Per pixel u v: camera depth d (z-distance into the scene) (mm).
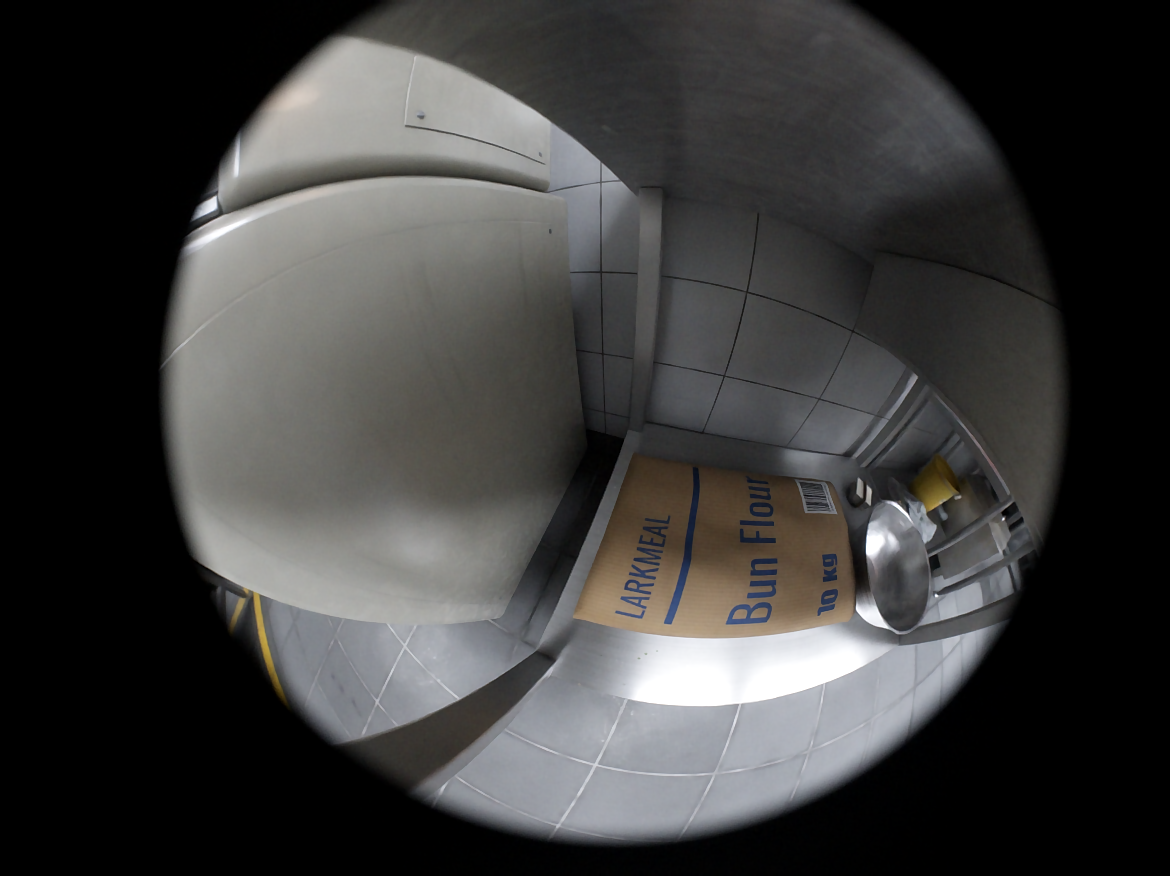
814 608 95
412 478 128
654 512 272
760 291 313
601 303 438
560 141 216
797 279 265
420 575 107
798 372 369
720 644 139
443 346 155
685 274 348
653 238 268
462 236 132
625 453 484
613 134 84
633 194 276
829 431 410
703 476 313
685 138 79
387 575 68
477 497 221
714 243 293
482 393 221
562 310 364
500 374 247
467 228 133
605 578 201
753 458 451
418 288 111
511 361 263
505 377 258
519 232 201
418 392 135
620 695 83
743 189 152
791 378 384
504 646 205
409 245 87
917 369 71
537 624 278
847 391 328
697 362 451
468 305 172
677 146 94
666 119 59
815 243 207
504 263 200
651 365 420
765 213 211
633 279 386
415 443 134
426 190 73
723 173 127
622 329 462
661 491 298
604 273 394
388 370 102
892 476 313
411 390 128
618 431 674
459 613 141
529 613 300
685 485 299
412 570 100
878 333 135
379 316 84
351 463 68
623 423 644
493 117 68
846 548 146
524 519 341
